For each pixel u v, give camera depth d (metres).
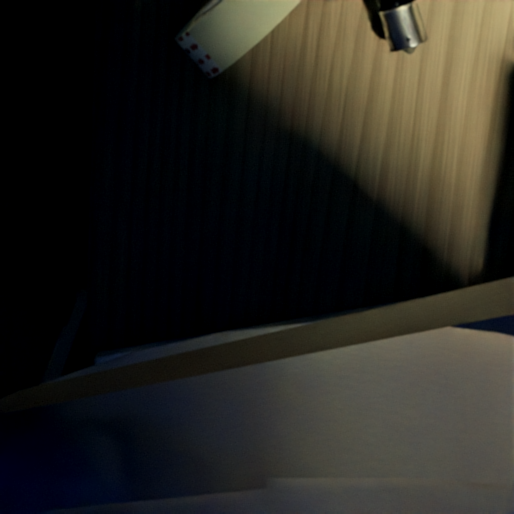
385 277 0.527
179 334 0.535
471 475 0.056
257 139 0.510
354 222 0.520
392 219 0.520
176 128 0.508
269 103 0.505
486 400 0.064
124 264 0.526
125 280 0.528
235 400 0.065
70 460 0.062
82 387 0.062
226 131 0.509
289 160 0.512
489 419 0.062
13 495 0.061
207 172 0.514
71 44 1.395
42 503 0.059
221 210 0.519
